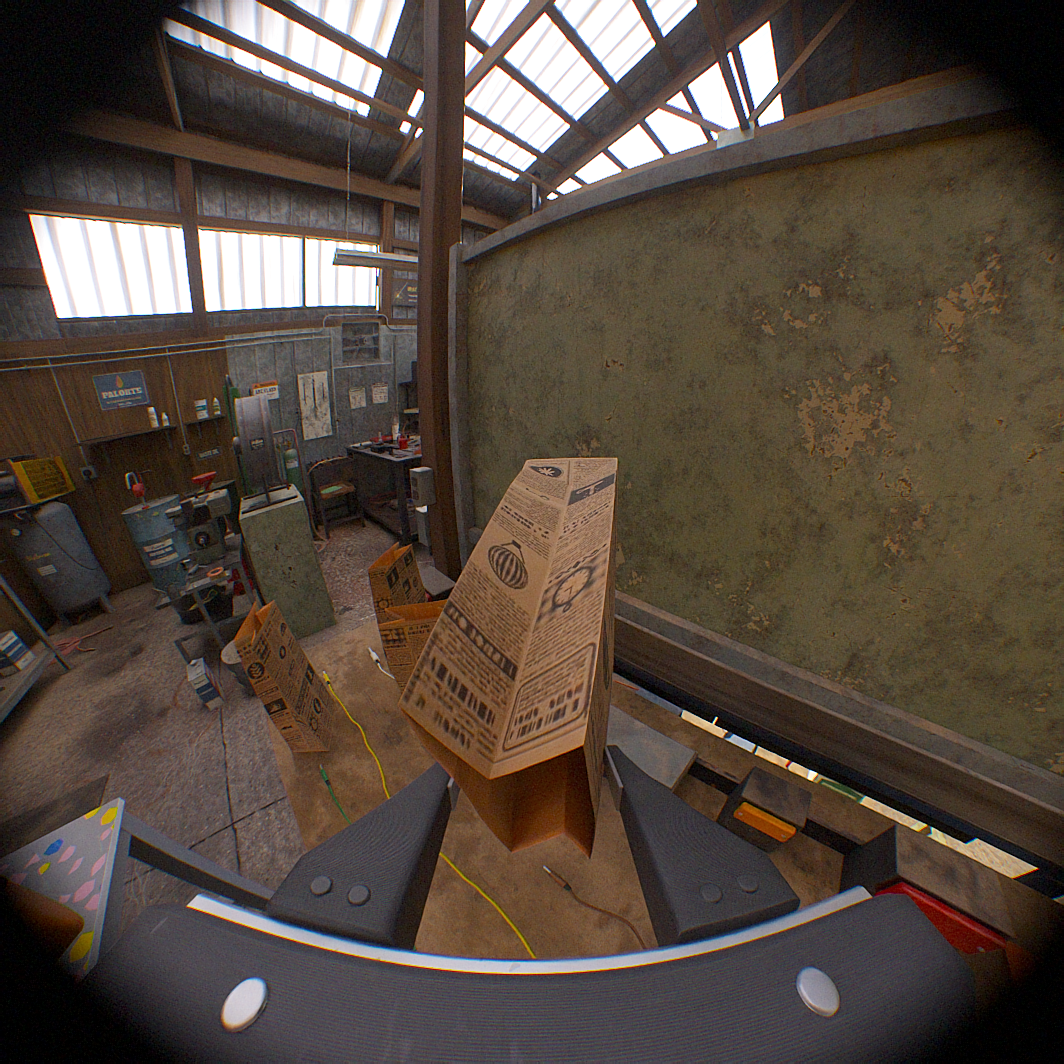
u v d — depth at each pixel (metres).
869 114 0.145
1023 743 0.198
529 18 1.028
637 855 0.062
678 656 0.629
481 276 0.643
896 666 0.318
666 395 0.477
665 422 0.494
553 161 3.075
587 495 0.242
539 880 0.321
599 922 0.267
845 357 0.282
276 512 1.605
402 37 1.312
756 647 0.485
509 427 0.736
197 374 2.184
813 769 0.560
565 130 2.591
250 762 1.036
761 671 0.461
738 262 0.323
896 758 0.337
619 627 0.717
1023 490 0.180
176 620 1.818
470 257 0.611
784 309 0.311
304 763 0.439
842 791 0.723
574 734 0.072
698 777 0.453
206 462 2.525
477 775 0.104
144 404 1.887
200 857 0.436
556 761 0.146
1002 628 0.213
